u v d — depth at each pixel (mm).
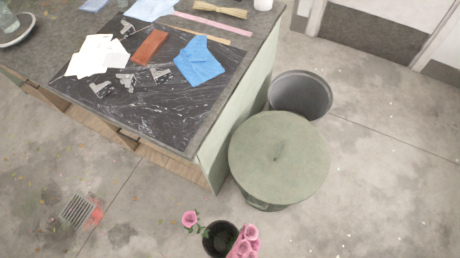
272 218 1645
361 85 2116
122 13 1352
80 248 1602
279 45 2385
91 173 1862
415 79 2120
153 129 987
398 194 1662
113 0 1425
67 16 1387
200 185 1669
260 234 1601
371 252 1501
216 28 1250
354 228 1580
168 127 988
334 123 1956
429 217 1569
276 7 1305
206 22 1275
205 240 1356
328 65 2238
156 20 1307
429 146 1814
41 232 1658
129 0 1412
